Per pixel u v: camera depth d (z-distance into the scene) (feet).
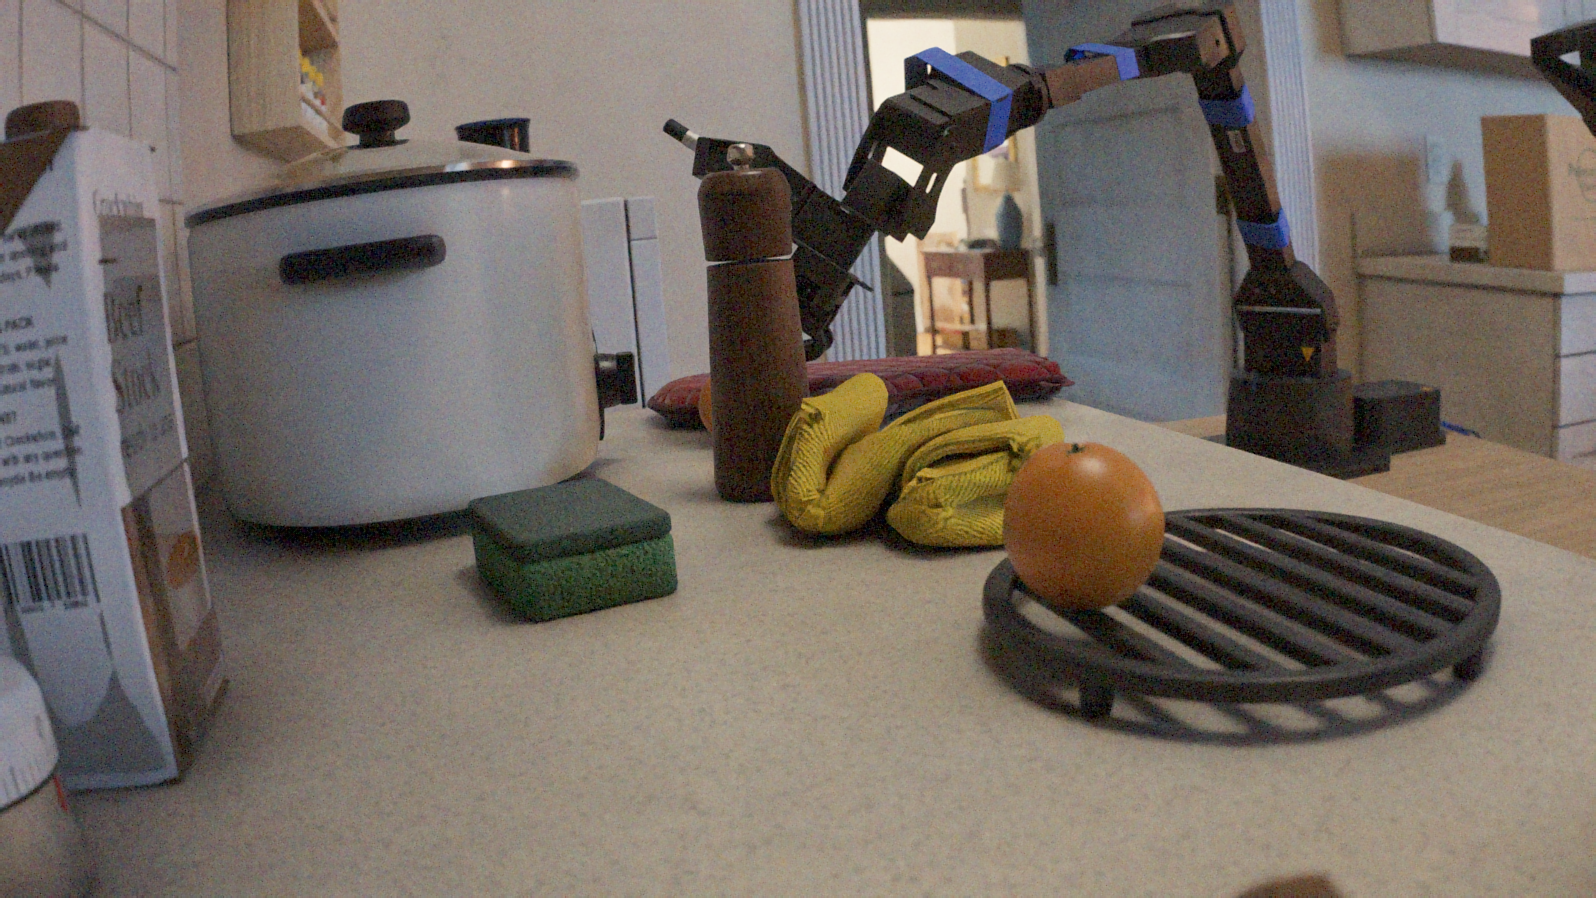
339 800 0.979
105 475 0.941
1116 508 1.092
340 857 0.875
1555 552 1.298
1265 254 3.279
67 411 0.921
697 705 1.164
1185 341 8.726
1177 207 8.560
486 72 6.149
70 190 0.891
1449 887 0.675
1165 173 8.631
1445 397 7.103
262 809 0.958
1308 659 0.994
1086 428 2.379
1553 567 1.247
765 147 2.371
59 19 1.720
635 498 1.616
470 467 1.888
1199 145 8.082
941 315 31.285
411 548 1.854
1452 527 1.465
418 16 5.992
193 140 2.925
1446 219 7.952
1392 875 0.708
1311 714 0.984
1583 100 1.211
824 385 2.725
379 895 0.818
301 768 1.045
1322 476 1.818
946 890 0.791
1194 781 0.900
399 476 1.840
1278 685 0.934
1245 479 1.850
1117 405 9.904
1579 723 0.853
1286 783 0.869
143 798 0.970
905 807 0.921
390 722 1.155
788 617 1.406
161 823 0.922
